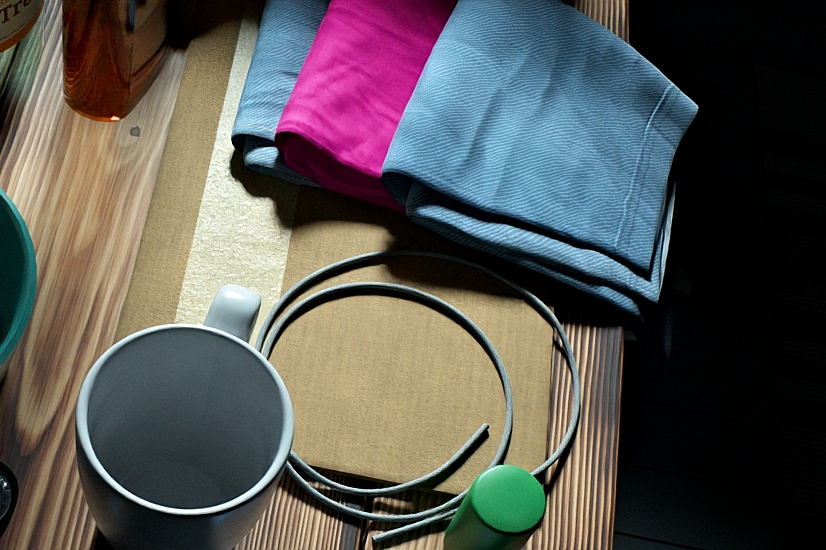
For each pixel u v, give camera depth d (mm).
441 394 639
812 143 1761
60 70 742
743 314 1617
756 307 1623
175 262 674
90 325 659
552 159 685
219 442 596
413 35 729
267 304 662
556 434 635
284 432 520
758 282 1639
